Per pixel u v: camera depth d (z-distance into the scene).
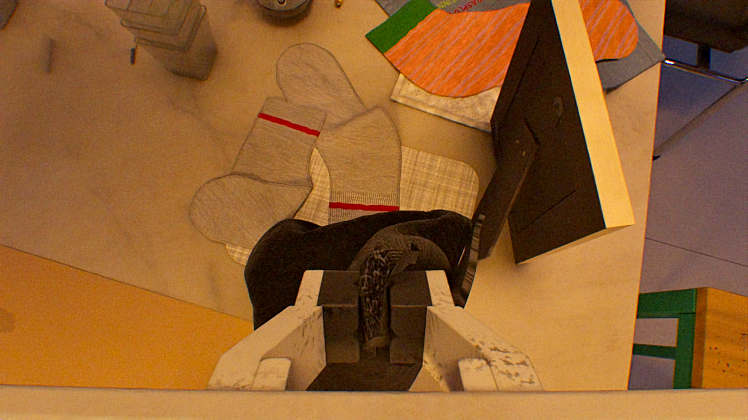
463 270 0.163
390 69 0.454
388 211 0.407
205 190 0.410
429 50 0.442
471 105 0.441
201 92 0.440
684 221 1.219
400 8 0.467
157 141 0.424
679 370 0.377
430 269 0.200
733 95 0.919
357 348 0.096
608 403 0.056
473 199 0.416
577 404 0.056
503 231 0.410
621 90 0.456
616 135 0.441
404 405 0.056
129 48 0.452
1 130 0.423
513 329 0.386
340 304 0.091
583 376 0.376
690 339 0.374
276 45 0.458
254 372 0.071
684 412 0.054
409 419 0.054
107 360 0.368
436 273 0.102
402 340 0.095
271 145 0.421
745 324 0.359
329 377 0.161
